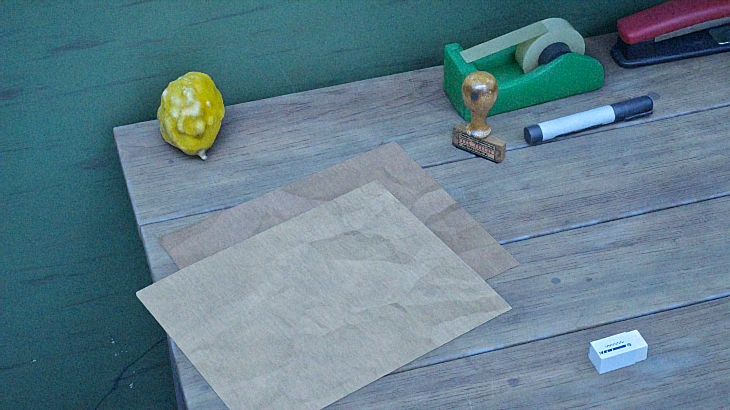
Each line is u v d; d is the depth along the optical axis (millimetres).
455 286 1273
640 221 1335
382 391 1190
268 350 1221
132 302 1620
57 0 1354
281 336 1233
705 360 1209
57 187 1490
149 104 1457
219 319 1249
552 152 1409
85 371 1667
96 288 1592
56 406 1690
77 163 1478
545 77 1442
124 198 1524
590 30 1557
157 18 1396
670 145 1413
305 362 1211
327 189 1372
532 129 1409
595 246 1311
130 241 1563
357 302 1261
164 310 1259
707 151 1406
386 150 1412
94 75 1417
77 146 1465
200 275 1288
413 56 1512
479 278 1280
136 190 1378
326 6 1442
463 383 1195
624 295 1265
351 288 1274
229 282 1282
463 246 1312
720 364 1205
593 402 1178
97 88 1428
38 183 1480
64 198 1502
